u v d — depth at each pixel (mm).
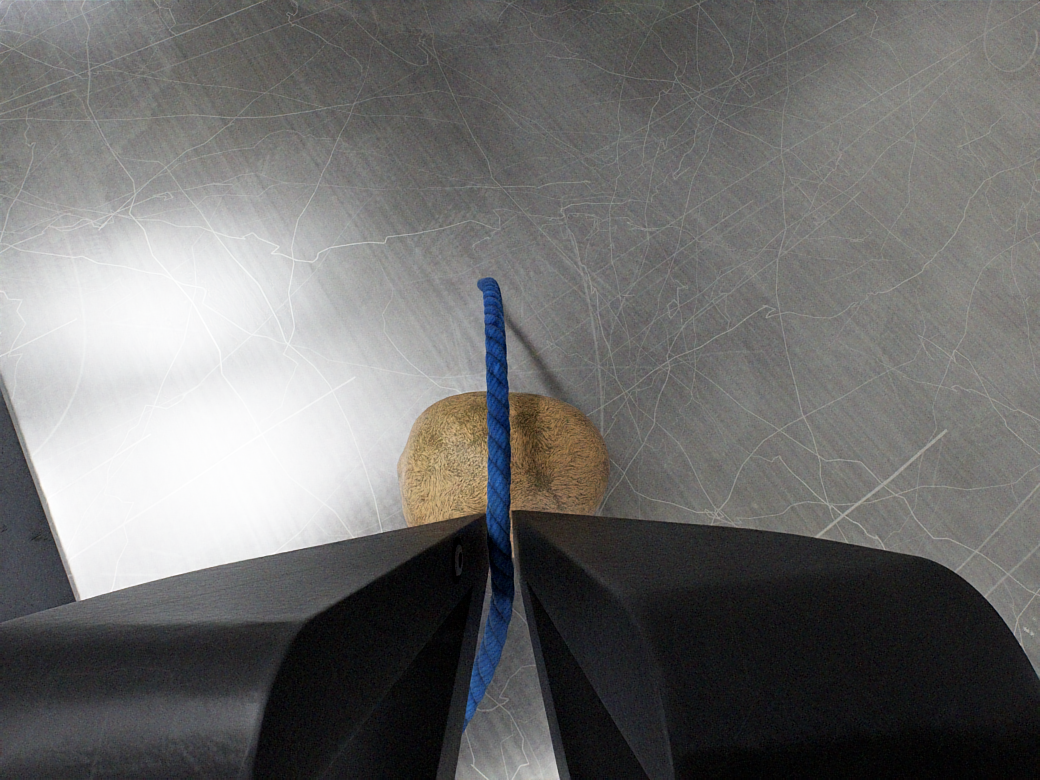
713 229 195
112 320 167
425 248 184
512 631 143
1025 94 233
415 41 221
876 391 175
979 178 213
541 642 75
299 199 189
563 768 63
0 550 668
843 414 172
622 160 205
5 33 208
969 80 234
